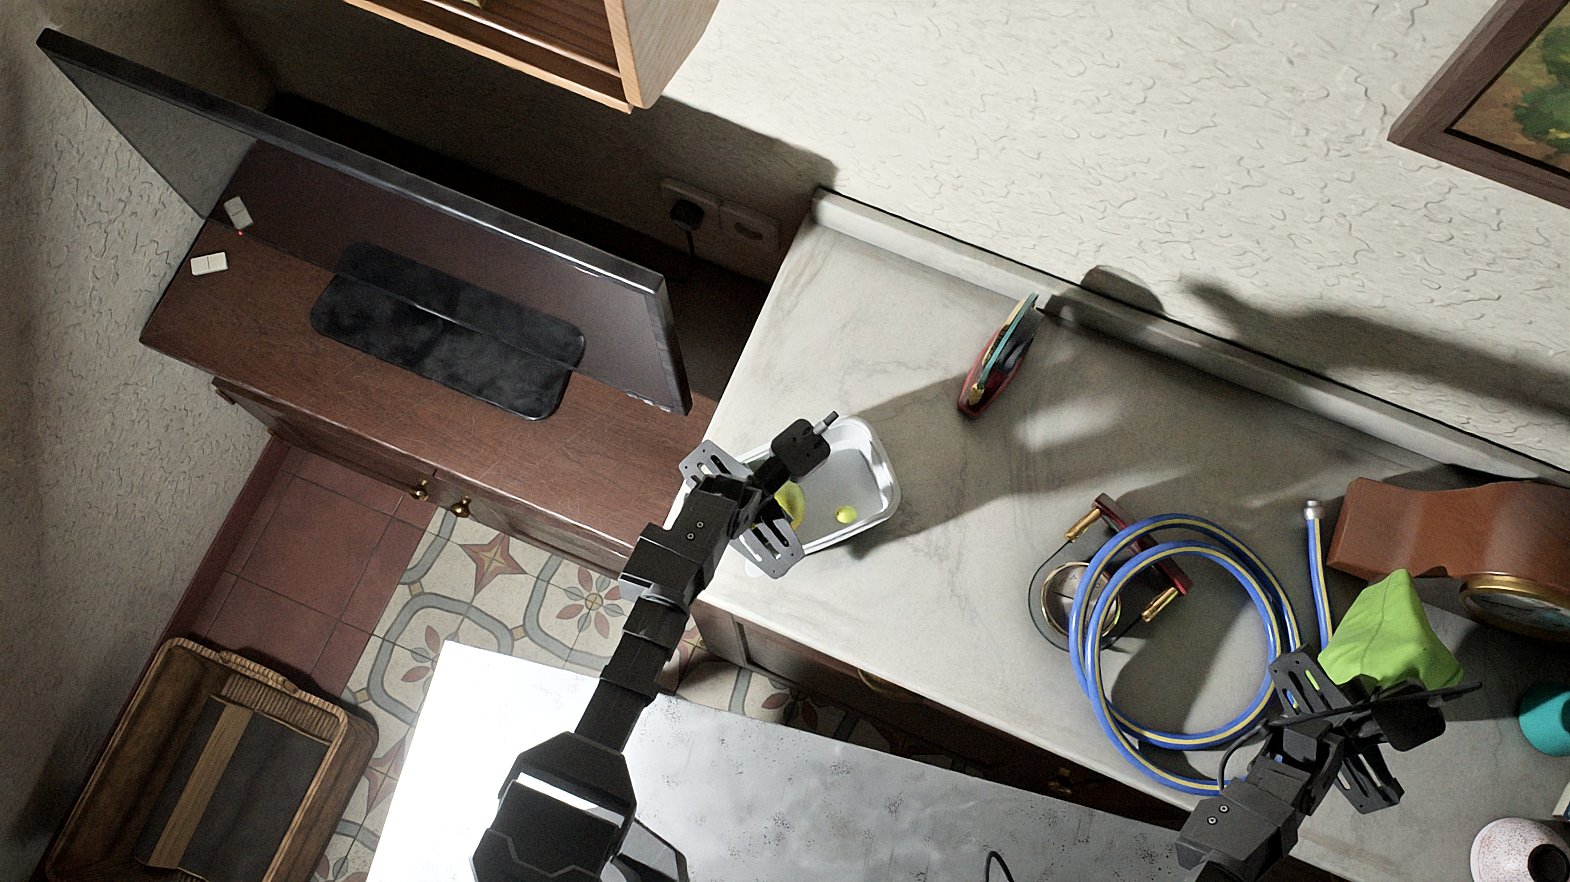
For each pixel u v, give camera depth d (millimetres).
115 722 2268
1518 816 1415
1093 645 1414
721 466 1338
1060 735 1439
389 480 2322
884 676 1463
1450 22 939
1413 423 1475
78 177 1676
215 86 1871
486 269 1538
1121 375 1555
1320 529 1485
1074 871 1430
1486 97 983
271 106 2019
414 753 1465
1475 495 1383
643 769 1460
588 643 2383
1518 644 1467
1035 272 1527
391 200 1448
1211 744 1423
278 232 1769
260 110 1996
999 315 1576
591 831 1026
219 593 2410
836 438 1515
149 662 2296
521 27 1080
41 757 2095
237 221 1804
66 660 2061
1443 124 1020
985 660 1462
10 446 1747
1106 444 1531
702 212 1740
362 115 1969
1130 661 1461
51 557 1924
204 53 1820
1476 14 922
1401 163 1102
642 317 1463
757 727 1472
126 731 2116
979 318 1575
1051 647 1466
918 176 1447
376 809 2304
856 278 1590
